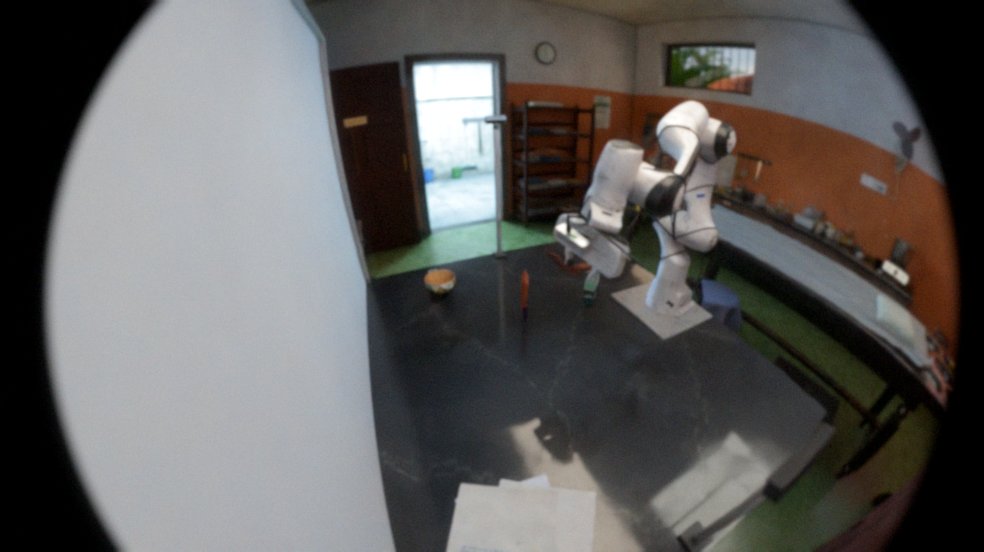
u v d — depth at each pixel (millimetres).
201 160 190
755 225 1799
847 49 1012
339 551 275
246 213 288
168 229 146
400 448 691
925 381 469
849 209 1700
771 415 679
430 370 914
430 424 753
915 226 1037
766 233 1662
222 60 198
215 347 192
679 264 979
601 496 578
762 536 872
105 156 70
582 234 648
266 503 188
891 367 660
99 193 71
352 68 2287
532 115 3477
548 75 3249
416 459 668
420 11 2345
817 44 1289
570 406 791
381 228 3299
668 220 953
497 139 1220
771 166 2381
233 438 181
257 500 178
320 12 1955
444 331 1067
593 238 652
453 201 5028
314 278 547
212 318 196
